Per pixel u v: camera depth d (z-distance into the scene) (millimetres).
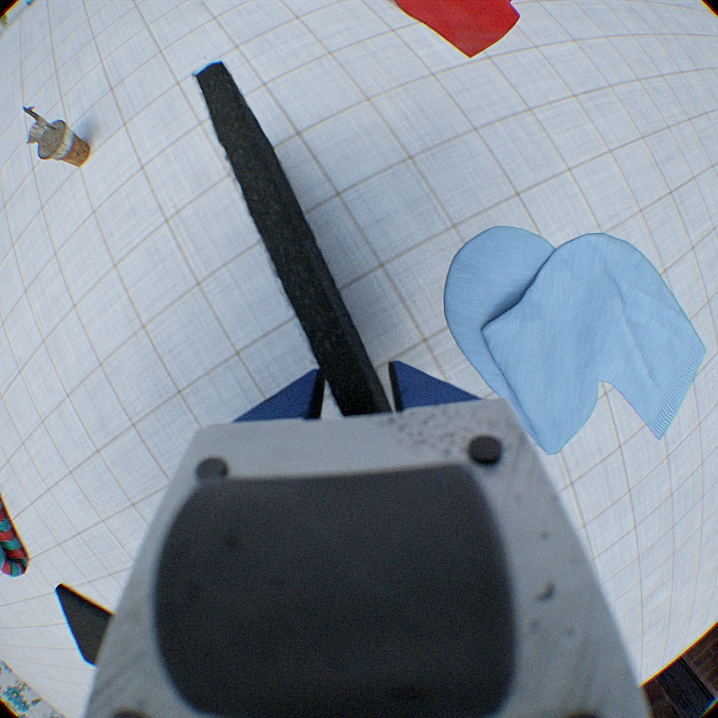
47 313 182
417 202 174
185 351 186
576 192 172
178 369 187
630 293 178
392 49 159
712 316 181
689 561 218
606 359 184
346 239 178
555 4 146
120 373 188
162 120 165
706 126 156
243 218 175
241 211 175
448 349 186
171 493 52
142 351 186
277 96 164
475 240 175
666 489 202
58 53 146
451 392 95
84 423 193
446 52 159
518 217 175
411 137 169
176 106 163
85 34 145
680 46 141
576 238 175
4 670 278
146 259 178
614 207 172
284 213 92
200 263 179
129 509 202
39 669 273
